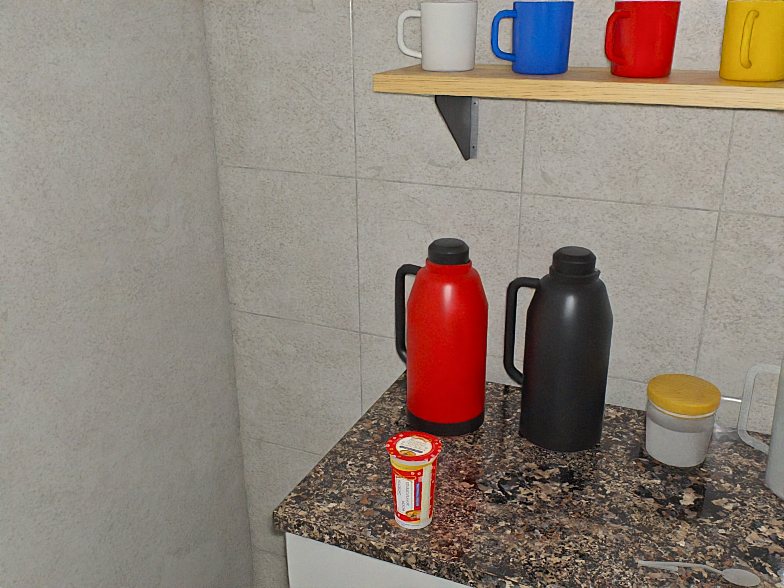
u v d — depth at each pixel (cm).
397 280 122.0
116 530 138.1
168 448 148.4
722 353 121.9
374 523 101.5
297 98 137.4
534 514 103.0
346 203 140.5
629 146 117.1
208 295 153.2
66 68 113.6
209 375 157.4
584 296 108.5
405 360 126.1
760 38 92.4
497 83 102.2
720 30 107.1
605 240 123.4
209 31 140.2
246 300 157.7
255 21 135.7
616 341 128.3
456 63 109.4
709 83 93.7
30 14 106.7
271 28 134.9
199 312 151.3
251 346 161.3
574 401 112.7
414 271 119.6
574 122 119.3
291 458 167.3
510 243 130.2
